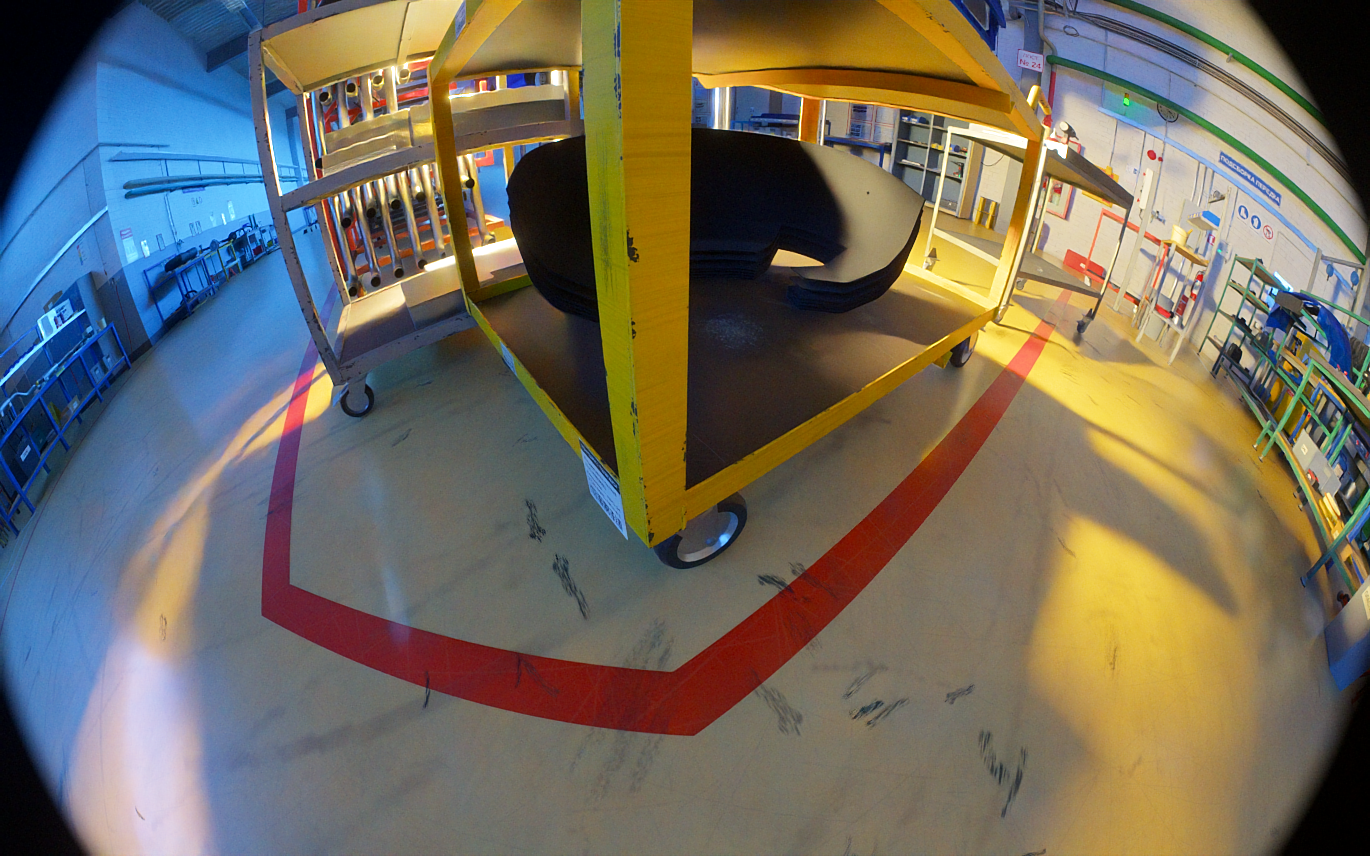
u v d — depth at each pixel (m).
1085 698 0.367
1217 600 0.379
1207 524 0.555
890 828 0.310
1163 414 1.004
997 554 0.598
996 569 0.575
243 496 0.655
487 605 0.544
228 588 0.472
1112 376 1.196
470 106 0.659
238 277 4.565
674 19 0.135
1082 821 0.221
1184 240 1.135
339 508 0.659
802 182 0.921
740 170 0.940
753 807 0.353
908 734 0.400
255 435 0.835
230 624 0.419
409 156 0.601
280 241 0.507
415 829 0.287
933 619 0.522
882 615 0.536
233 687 0.338
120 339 1.852
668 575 0.597
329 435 0.831
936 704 0.425
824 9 0.275
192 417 0.935
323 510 0.651
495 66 0.502
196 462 0.735
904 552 0.617
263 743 0.294
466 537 0.633
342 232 1.161
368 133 0.713
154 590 0.391
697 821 0.342
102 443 0.807
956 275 1.925
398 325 0.921
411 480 0.726
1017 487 0.717
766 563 0.612
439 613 0.525
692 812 0.351
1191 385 1.345
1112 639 0.425
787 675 0.480
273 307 1.919
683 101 0.172
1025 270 1.259
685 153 0.194
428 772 0.350
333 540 0.601
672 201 0.210
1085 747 0.308
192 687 0.295
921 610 0.536
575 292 0.683
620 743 0.414
